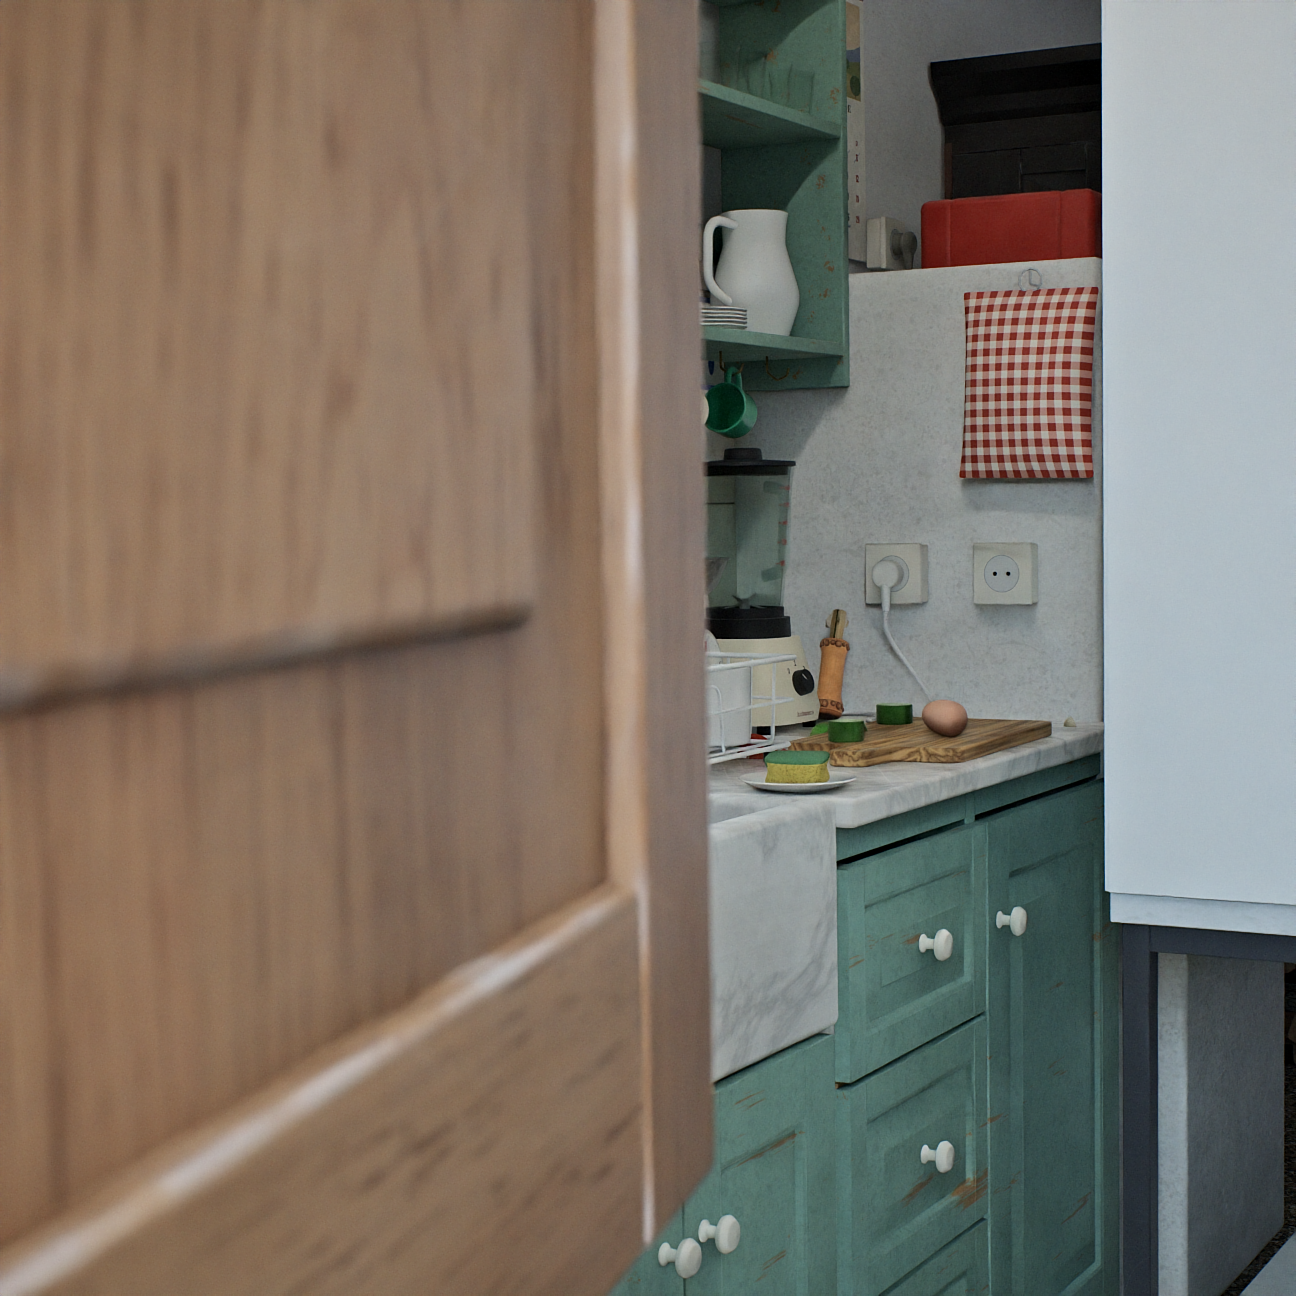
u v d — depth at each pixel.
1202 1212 3.326
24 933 0.162
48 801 0.165
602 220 0.306
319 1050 0.214
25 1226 0.162
